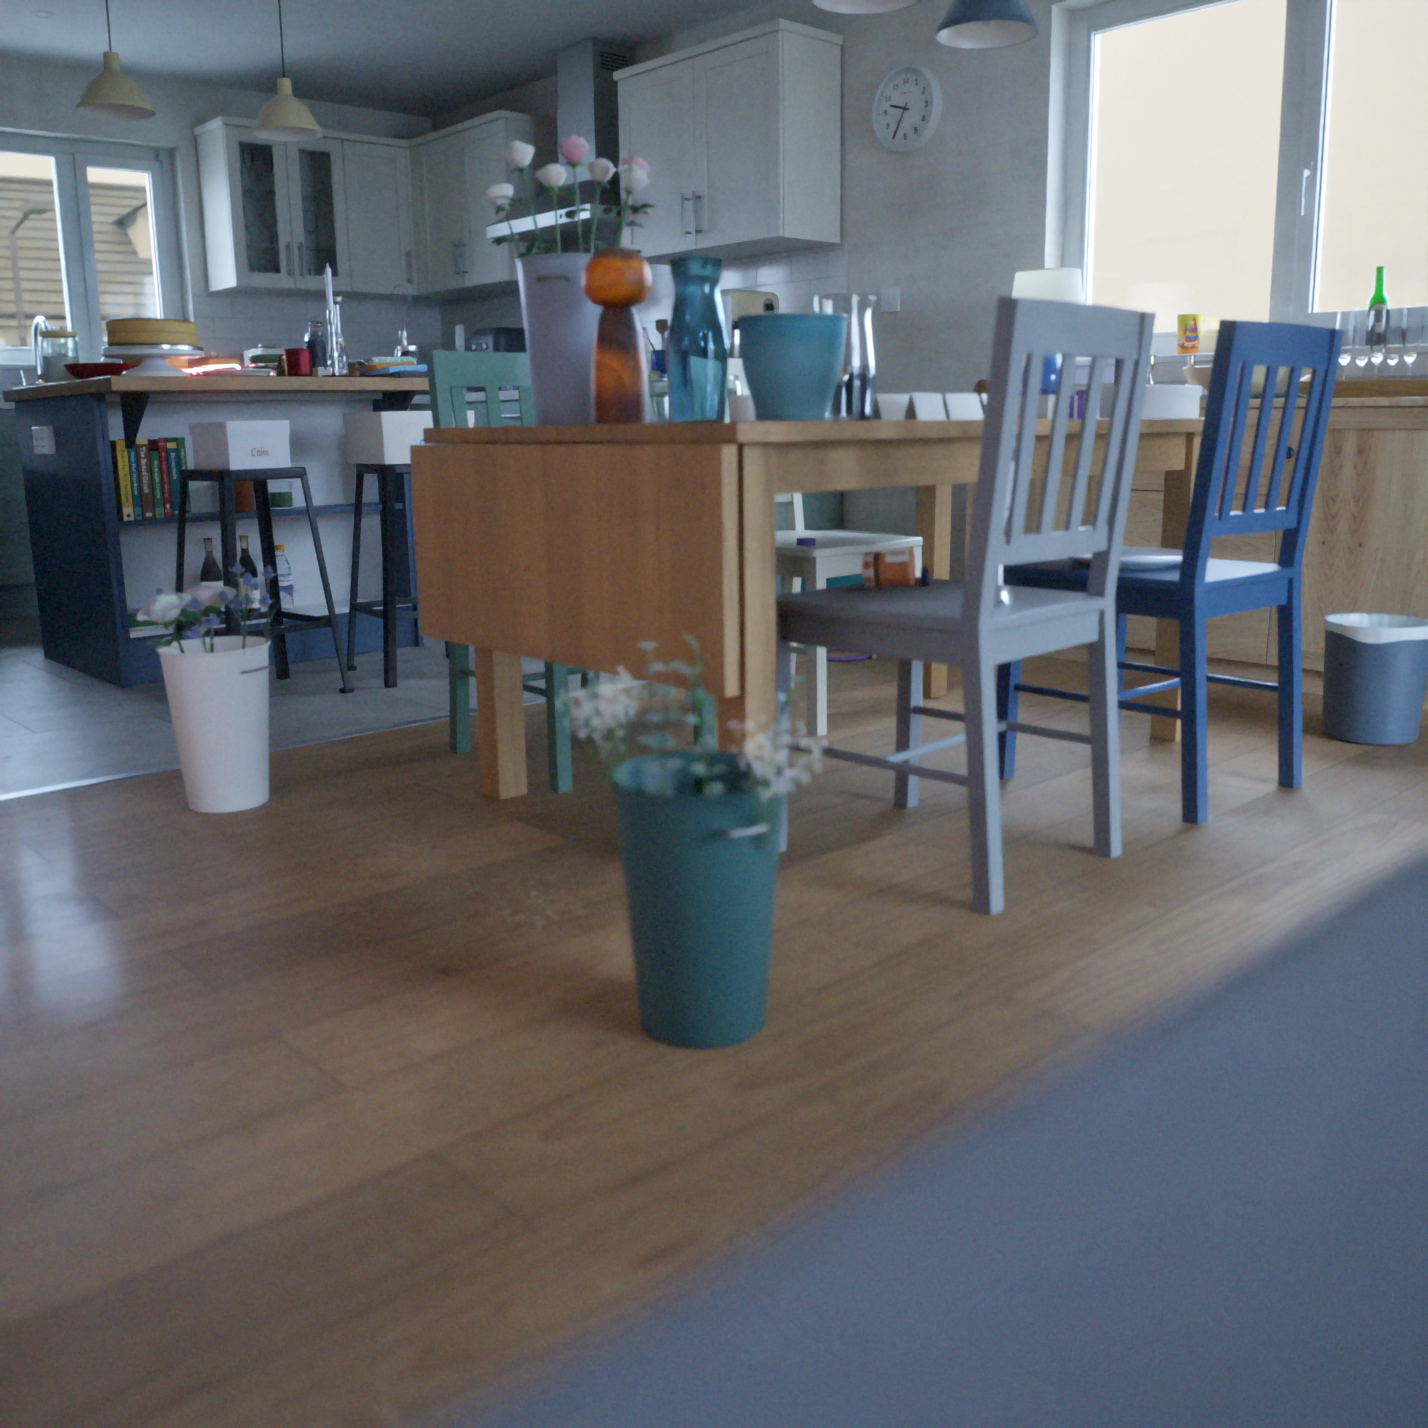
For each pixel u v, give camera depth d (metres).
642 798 1.539
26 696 3.856
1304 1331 0.214
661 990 1.605
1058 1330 0.216
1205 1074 0.300
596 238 6.077
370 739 3.252
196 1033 1.669
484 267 6.296
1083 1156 0.267
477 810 2.635
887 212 4.914
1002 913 2.042
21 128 5.713
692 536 2.002
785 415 2.120
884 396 2.390
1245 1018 0.329
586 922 2.032
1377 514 3.395
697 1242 1.228
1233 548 3.693
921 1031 1.650
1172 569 2.605
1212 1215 0.246
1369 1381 0.203
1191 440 2.952
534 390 2.453
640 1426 0.197
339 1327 1.113
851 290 5.101
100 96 3.827
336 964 1.883
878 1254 0.238
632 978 1.823
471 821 2.562
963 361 4.772
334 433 4.483
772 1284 0.233
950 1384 0.204
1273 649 3.653
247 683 2.603
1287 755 2.695
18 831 2.533
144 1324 1.116
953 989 1.771
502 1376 1.053
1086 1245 0.238
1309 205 3.873
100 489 3.830
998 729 2.387
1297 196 3.913
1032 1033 1.639
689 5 5.201
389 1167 1.360
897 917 2.033
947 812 2.575
